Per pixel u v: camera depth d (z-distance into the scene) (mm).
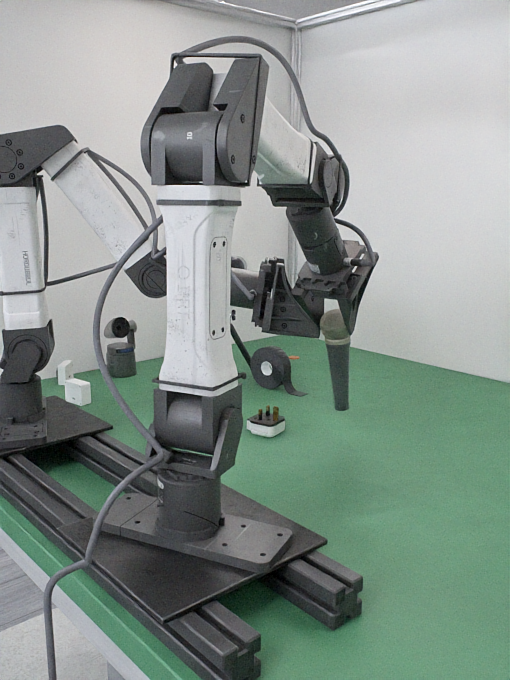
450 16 1351
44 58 1273
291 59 1672
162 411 642
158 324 1548
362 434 1073
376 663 552
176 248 608
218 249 615
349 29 1547
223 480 901
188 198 595
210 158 575
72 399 1225
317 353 1610
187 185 593
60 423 985
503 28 1272
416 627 598
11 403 948
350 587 600
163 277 941
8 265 913
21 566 822
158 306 1540
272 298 933
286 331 960
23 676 1274
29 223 906
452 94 1372
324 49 1612
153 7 1404
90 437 946
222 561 615
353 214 1616
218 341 631
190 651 542
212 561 619
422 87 1423
